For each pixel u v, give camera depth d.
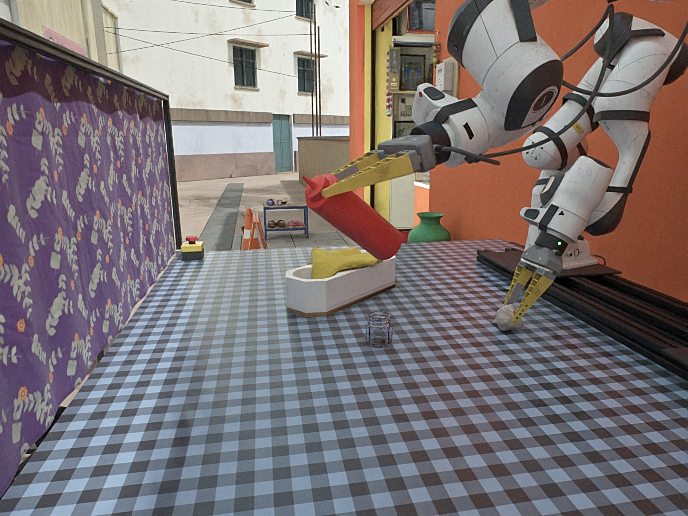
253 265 1.611
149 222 1.387
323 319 1.131
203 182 13.220
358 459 0.638
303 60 16.555
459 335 1.035
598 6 1.647
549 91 0.621
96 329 0.946
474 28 0.636
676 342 0.896
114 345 0.993
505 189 2.334
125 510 0.551
